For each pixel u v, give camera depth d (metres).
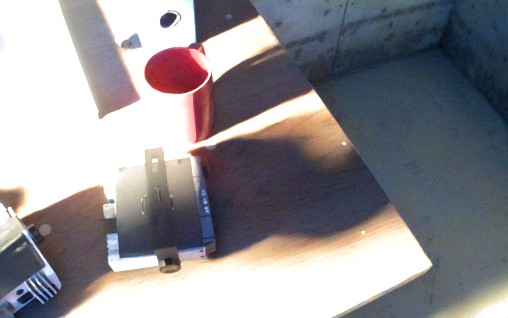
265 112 0.655
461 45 1.702
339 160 0.615
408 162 1.505
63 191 0.576
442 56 1.789
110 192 0.536
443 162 1.510
